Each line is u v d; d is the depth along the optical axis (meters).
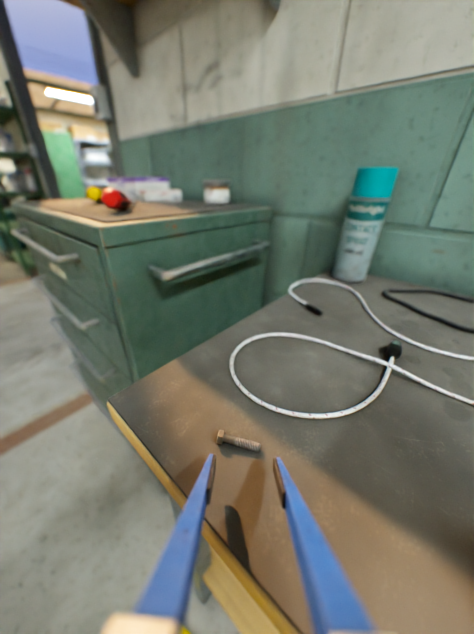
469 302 0.401
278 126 0.540
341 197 0.509
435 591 0.113
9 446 0.977
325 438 0.184
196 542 0.092
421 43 0.355
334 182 0.507
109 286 0.381
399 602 0.110
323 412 0.205
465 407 0.210
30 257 2.947
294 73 0.481
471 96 0.344
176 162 0.800
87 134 4.699
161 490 0.847
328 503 0.146
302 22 0.441
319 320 0.343
